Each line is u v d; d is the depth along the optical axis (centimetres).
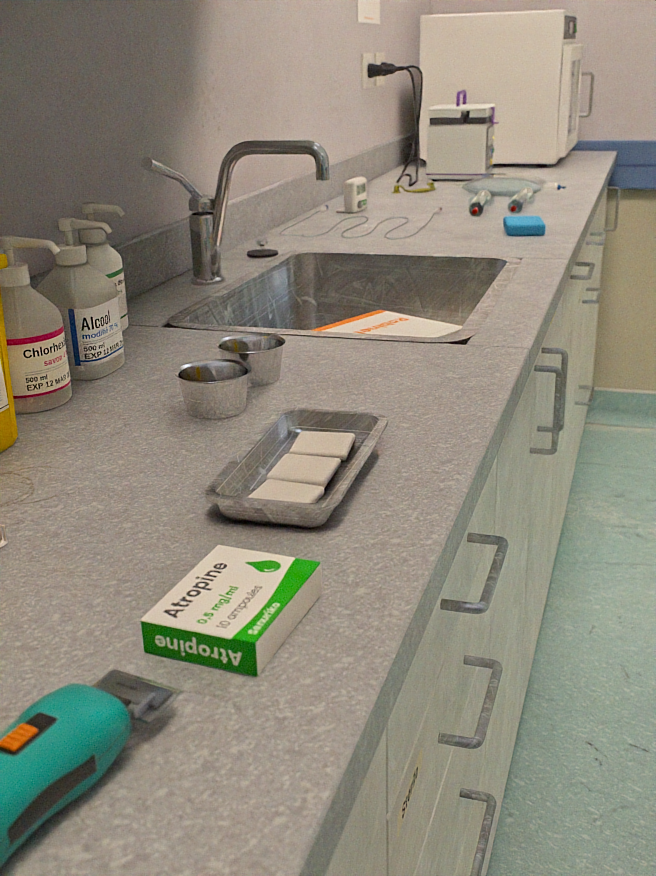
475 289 166.3
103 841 45.3
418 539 71.9
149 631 58.5
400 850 76.9
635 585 240.2
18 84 117.7
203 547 71.8
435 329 146.4
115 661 58.7
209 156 169.7
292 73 203.9
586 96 310.9
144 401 102.1
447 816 99.8
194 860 44.1
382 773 67.9
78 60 129.3
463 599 96.8
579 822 168.3
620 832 165.9
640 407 341.1
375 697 54.9
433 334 143.9
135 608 64.2
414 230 189.9
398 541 71.7
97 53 133.4
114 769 49.9
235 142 179.6
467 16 266.0
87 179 133.9
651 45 300.2
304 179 211.0
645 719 193.1
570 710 196.4
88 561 70.3
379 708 55.9
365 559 69.4
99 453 89.2
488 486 106.9
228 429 93.8
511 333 121.4
